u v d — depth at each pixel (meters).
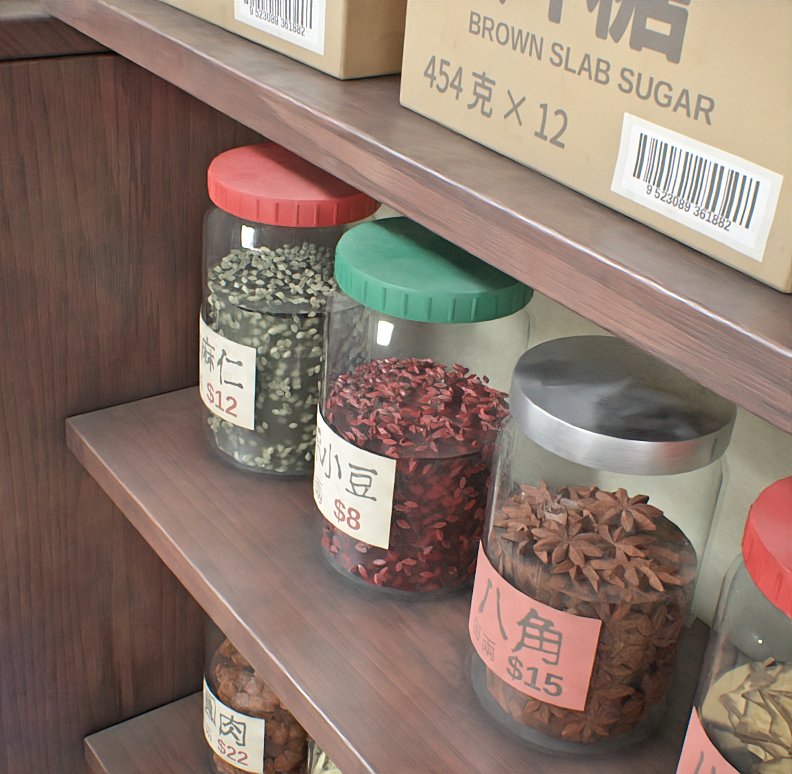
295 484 0.742
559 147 0.400
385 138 0.435
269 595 0.647
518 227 0.379
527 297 0.597
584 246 0.358
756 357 0.313
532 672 0.539
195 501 0.718
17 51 0.674
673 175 0.362
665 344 0.339
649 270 0.344
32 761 0.910
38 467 0.800
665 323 0.337
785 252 0.331
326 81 0.497
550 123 0.402
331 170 0.460
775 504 0.445
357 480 0.621
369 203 0.686
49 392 0.780
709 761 0.458
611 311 0.353
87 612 0.878
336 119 0.452
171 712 0.954
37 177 0.713
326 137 0.458
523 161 0.416
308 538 0.695
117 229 0.758
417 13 0.450
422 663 0.609
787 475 0.593
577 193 0.398
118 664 0.918
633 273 0.343
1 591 0.826
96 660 0.904
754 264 0.341
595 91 0.380
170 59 0.550
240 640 0.633
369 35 0.498
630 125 0.371
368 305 0.582
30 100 0.690
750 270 0.343
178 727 0.940
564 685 0.535
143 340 0.805
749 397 0.318
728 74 0.336
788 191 0.327
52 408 0.787
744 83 0.332
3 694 0.866
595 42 0.375
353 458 0.617
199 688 0.982
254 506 0.718
